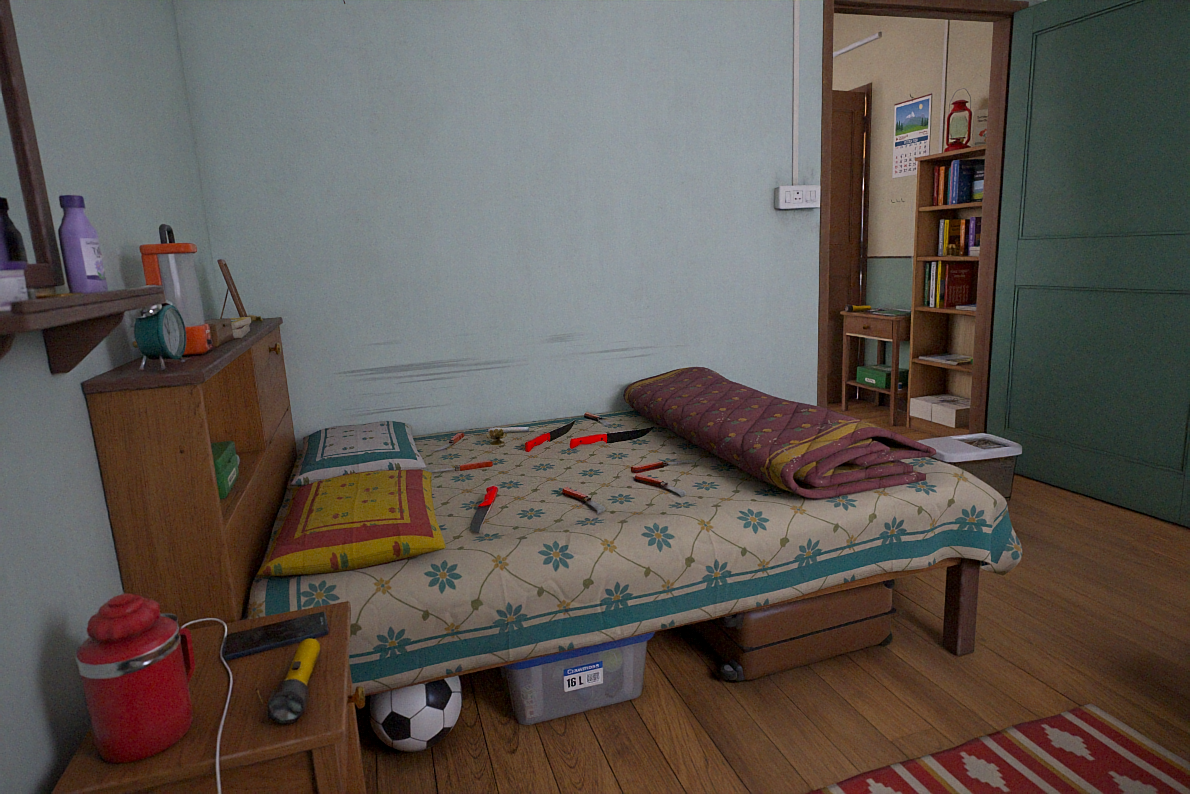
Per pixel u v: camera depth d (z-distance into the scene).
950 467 1.847
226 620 1.293
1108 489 2.856
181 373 1.193
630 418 2.628
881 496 1.707
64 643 1.003
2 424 0.904
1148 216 2.612
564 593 1.476
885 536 1.711
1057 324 2.992
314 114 2.278
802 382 3.026
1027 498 2.968
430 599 1.390
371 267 2.413
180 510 1.237
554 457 2.181
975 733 1.599
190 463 1.228
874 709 1.697
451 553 1.484
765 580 1.630
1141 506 2.741
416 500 1.594
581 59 2.505
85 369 1.180
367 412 2.494
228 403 1.781
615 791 1.483
